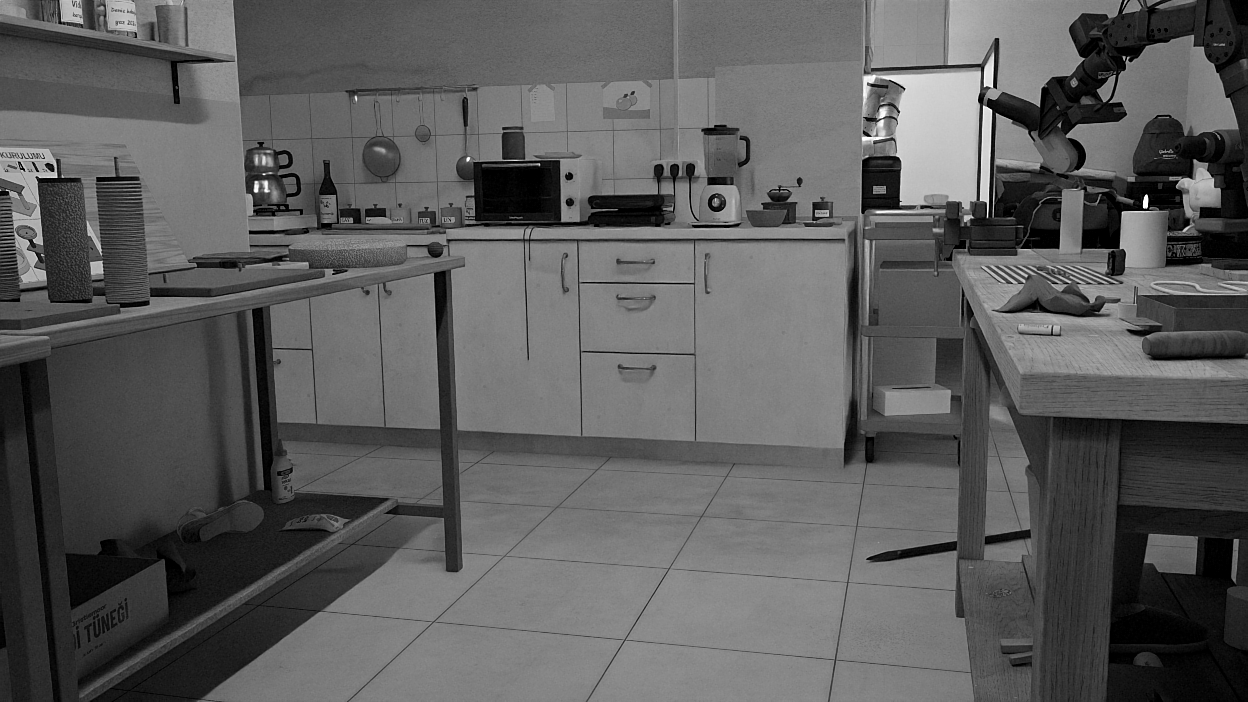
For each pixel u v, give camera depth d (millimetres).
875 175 4494
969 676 2311
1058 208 6577
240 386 3034
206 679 2352
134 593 2052
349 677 2351
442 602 2764
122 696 2279
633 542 3201
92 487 2491
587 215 4316
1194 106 6851
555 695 2254
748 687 2276
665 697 2238
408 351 4268
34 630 1461
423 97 4712
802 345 3873
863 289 3918
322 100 4834
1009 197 7312
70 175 2327
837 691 2253
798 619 2624
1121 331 1189
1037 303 1384
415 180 4780
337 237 4249
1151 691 1551
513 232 4062
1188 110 6999
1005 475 3856
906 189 6854
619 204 4027
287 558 2517
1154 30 1928
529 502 3618
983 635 2157
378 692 2279
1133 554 2259
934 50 8716
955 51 7346
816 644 2481
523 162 4242
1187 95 7033
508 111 4625
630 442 4166
